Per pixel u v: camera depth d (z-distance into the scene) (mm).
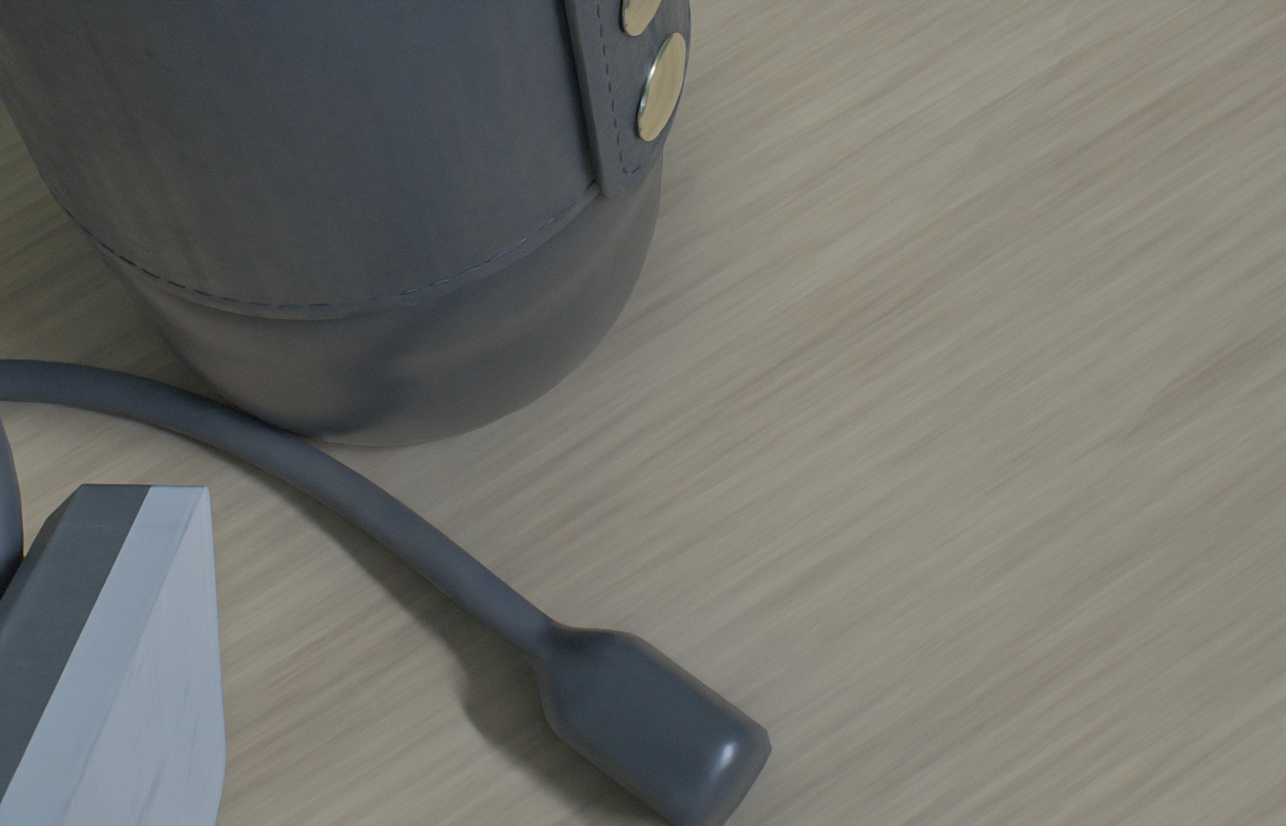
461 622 320
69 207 293
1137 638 309
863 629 313
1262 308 331
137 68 248
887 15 363
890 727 306
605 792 306
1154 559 314
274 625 322
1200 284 334
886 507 322
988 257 340
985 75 356
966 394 329
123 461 337
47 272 355
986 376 330
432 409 316
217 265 280
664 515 325
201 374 323
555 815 305
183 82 248
